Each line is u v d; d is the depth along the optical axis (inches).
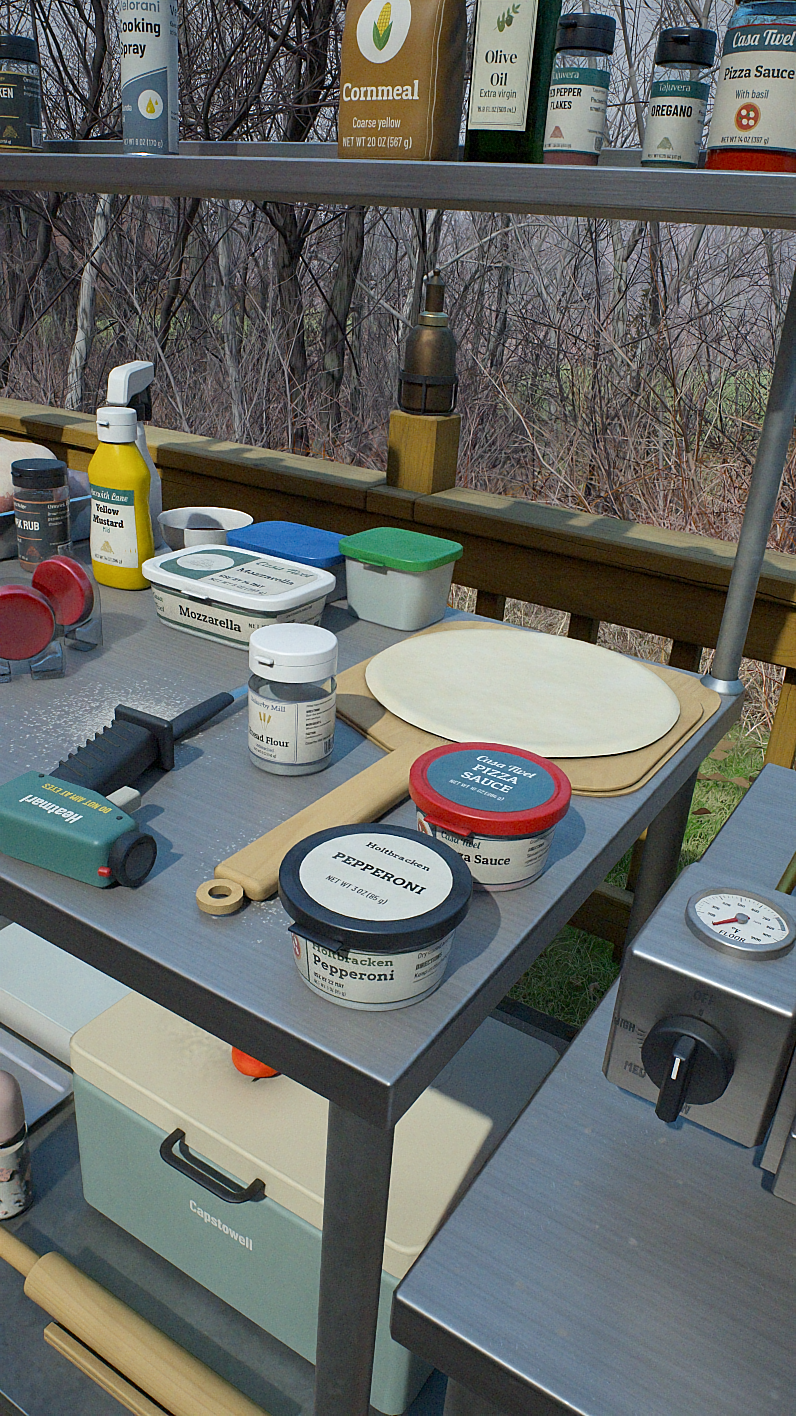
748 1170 21.71
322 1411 26.03
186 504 74.83
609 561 57.76
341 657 38.55
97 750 27.48
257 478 69.67
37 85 45.10
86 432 77.30
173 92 39.22
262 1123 38.33
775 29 27.08
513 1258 19.43
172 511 48.46
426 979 20.91
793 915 20.25
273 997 21.11
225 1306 41.78
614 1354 17.81
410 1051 19.95
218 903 23.22
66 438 78.66
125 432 41.48
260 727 29.24
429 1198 35.78
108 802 24.85
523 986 97.51
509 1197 20.71
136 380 45.95
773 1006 17.84
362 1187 22.28
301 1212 36.22
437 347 62.18
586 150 30.67
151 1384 37.17
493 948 23.09
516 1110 39.76
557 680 36.48
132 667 36.35
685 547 57.08
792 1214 20.74
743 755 181.07
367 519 66.55
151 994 22.46
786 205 26.68
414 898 20.65
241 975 21.67
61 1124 49.73
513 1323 18.23
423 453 64.41
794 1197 17.73
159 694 34.41
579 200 29.51
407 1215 35.08
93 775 26.32
